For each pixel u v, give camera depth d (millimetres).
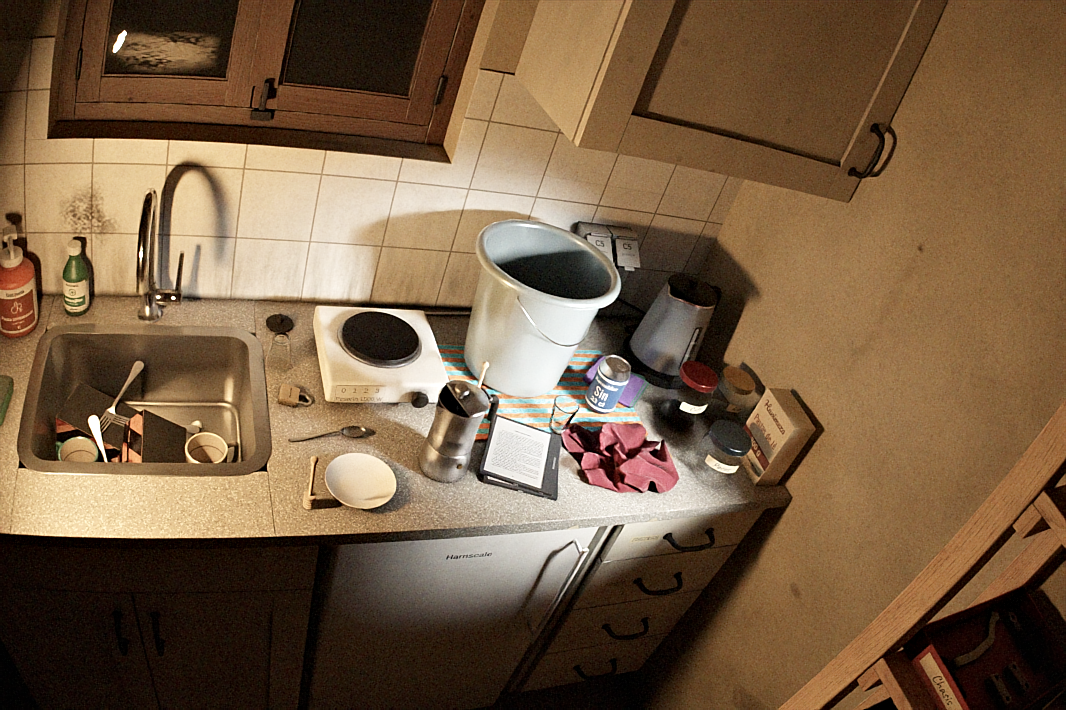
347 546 1212
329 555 1239
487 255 1359
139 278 1107
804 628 1492
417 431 1359
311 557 1187
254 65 1228
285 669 1413
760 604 1622
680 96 1142
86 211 1217
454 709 1820
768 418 1512
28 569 986
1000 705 823
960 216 1171
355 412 1345
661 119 1161
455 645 1569
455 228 1544
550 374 1484
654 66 1091
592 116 1110
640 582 1606
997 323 1107
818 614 1459
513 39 1309
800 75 1180
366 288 1570
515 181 1514
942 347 1215
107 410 1239
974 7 1084
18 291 1121
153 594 1125
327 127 1379
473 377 1520
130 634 1181
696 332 1642
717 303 1749
